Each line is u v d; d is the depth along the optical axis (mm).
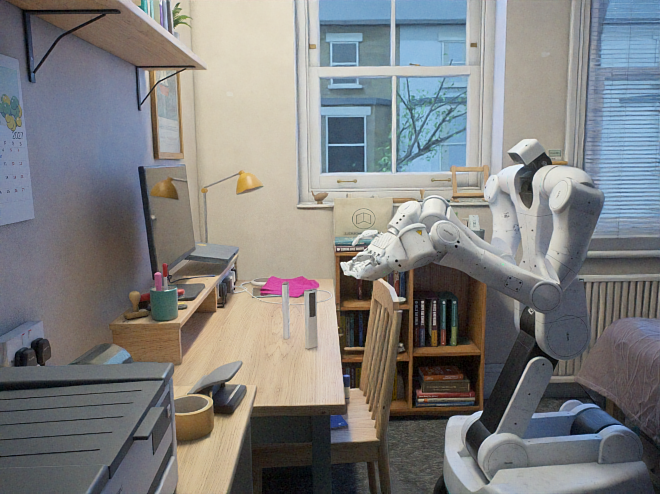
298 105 3089
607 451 1737
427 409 2855
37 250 1273
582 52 2879
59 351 1372
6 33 1161
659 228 3012
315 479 1380
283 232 3002
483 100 3105
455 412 2875
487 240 3029
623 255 3010
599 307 2988
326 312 2122
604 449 1735
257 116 2913
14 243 1179
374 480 2177
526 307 1826
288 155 2944
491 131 3129
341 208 2868
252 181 2438
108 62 1721
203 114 2906
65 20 1321
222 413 1151
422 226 1498
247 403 1198
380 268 1542
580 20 2856
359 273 1573
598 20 2885
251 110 2908
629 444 1743
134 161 1947
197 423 1046
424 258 1468
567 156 2948
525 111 2934
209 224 2988
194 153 2878
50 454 616
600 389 2406
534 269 1730
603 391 2393
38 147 1285
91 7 1212
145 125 2076
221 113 2907
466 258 1495
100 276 1633
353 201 2863
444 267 3014
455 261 1509
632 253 3009
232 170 2950
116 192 1771
